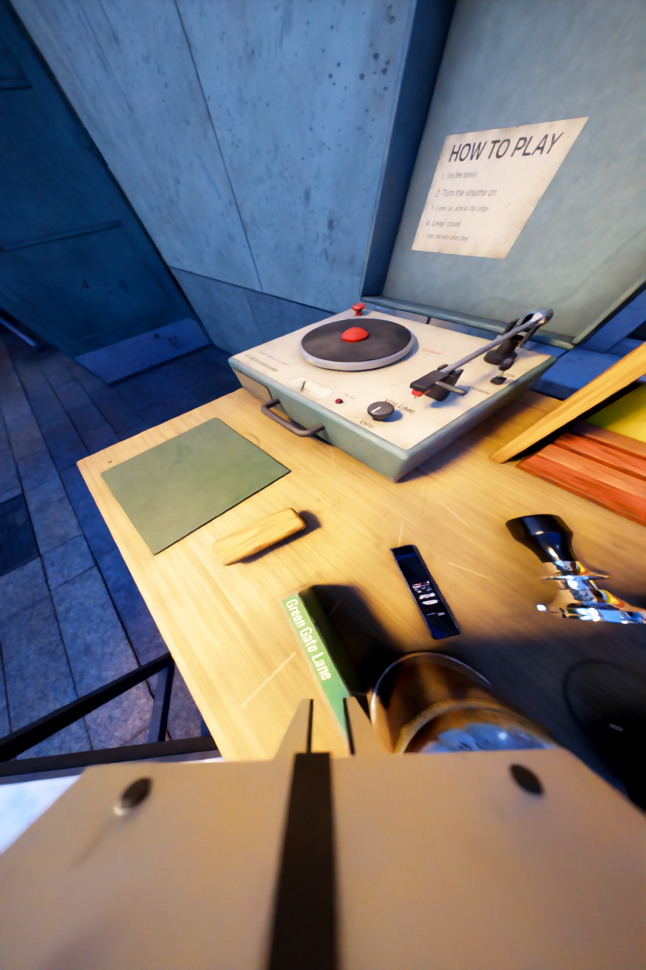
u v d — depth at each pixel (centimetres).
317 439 32.7
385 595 20.9
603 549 21.4
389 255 35.5
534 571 20.9
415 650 18.5
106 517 28.5
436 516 24.7
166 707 58.4
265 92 51.9
